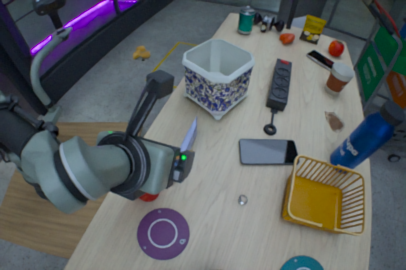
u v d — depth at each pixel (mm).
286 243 365
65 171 129
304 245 359
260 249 362
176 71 2173
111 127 732
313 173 417
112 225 396
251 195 432
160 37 2638
